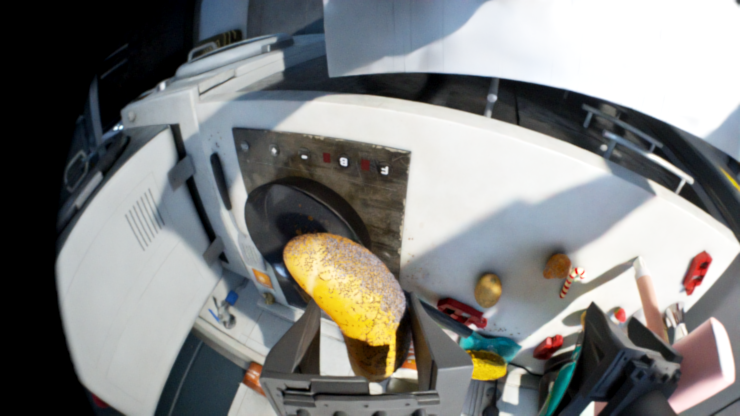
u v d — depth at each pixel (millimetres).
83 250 145
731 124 152
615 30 154
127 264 280
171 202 396
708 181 423
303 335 152
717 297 353
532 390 658
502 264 417
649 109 193
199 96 337
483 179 328
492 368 558
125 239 270
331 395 120
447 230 395
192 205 476
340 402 116
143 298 333
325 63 546
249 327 642
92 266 173
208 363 628
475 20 185
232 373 638
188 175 428
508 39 192
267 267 583
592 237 347
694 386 151
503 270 425
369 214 397
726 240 273
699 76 142
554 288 430
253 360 599
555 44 183
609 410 155
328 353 651
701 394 144
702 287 349
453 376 147
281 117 314
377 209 387
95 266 182
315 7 813
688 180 328
